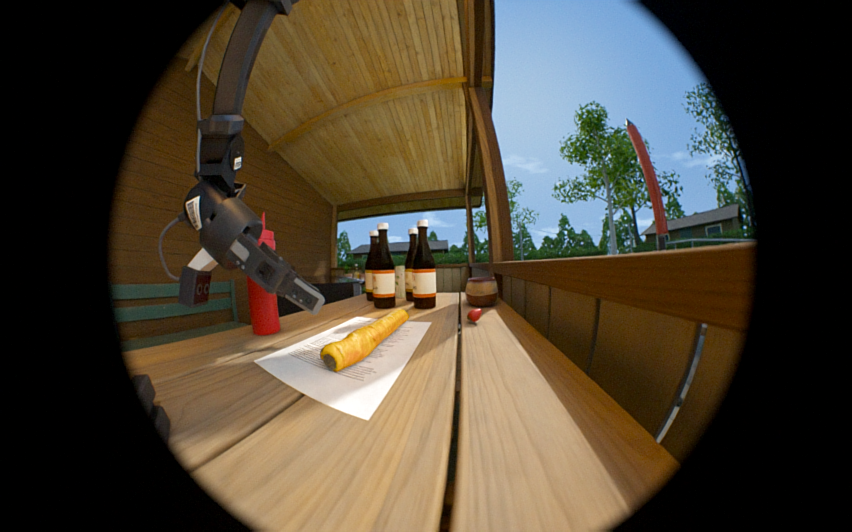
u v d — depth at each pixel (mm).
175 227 453
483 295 402
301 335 221
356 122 1398
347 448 59
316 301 147
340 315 355
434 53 814
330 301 948
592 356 145
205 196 85
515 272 378
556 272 196
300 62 668
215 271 875
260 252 105
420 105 1283
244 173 1122
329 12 360
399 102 1242
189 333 459
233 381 75
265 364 121
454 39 694
